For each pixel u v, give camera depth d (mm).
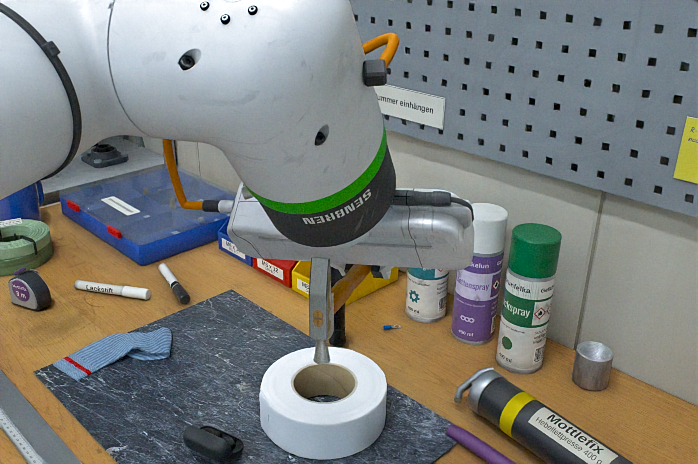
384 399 831
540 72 916
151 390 913
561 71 894
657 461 812
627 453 823
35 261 1223
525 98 943
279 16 332
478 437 845
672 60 792
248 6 337
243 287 1175
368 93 399
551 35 890
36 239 1221
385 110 1134
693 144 800
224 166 1571
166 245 1259
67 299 1130
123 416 865
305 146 380
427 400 908
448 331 1060
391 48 409
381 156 442
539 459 812
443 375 958
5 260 1188
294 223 458
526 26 911
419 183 1156
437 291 1061
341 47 350
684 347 902
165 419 861
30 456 799
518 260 903
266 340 1025
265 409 820
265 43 333
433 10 1011
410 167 1160
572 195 956
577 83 883
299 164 392
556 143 929
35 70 334
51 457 798
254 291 1163
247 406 886
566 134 915
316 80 347
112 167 1660
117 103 378
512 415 815
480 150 1023
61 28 353
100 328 1053
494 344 1030
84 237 1346
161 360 975
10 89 322
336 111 373
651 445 836
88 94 364
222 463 794
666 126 819
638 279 921
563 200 969
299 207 432
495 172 1038
